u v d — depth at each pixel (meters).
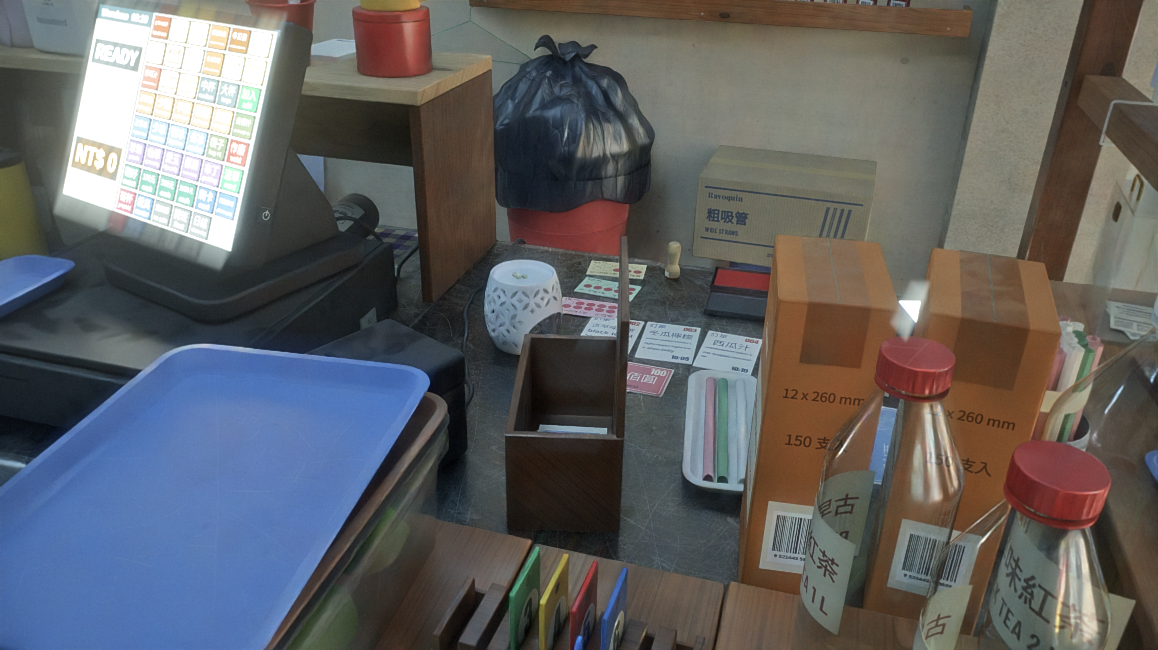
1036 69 2.222
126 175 1.028
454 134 1.284
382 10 1.188
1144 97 1.065
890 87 2.447
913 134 2.484
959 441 0.655
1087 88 1.160
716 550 0.840
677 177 2.729
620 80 2.354
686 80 2.593
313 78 1.206
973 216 2.420
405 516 0.768
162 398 0.660
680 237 2.813
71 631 0.460
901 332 1.247
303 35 0.926
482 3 2.539
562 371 1.000
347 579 0.699
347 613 0.608
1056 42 2.185
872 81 2.454
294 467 0.589
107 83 1.054
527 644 0.600
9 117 1.626
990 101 2.283
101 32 1.064
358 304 1.174
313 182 1.116
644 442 0.996
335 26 2.825
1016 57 2.223
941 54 2.376
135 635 0.459
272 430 0.626
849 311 0.631
